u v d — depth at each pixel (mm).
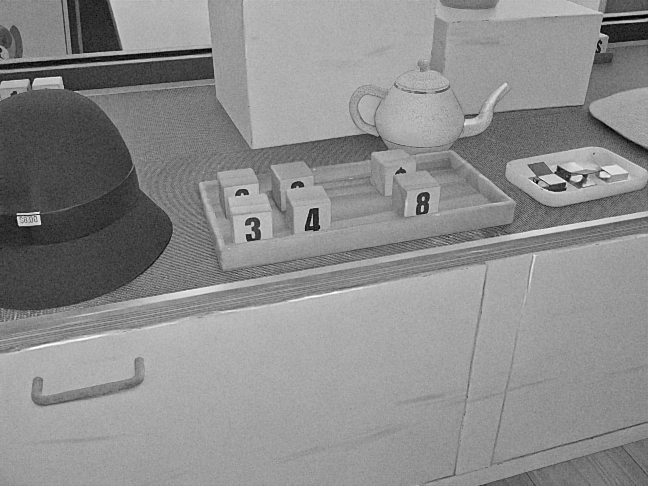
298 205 707
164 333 662
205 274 683
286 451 811
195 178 885
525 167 896
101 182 646
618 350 915
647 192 849
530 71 1082
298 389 761
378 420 834
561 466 1015
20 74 1167
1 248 633
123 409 696
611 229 784
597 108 1089
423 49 985
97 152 642
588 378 927
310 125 982
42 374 642
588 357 902
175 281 672
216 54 1094
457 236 751
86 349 643
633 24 1510
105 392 631
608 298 849
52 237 626
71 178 620
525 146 982
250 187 756
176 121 1074
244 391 737
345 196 822
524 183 840
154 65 1229
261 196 724
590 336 879
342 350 751
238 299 668
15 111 622
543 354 868
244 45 887
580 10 1076
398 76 993
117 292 655
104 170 650
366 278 706
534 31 1046
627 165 884
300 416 786
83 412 682
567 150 969
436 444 898
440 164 898
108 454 723
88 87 1214
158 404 708
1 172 601
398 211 773
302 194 728
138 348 661
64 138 616
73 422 685
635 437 1051
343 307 717
